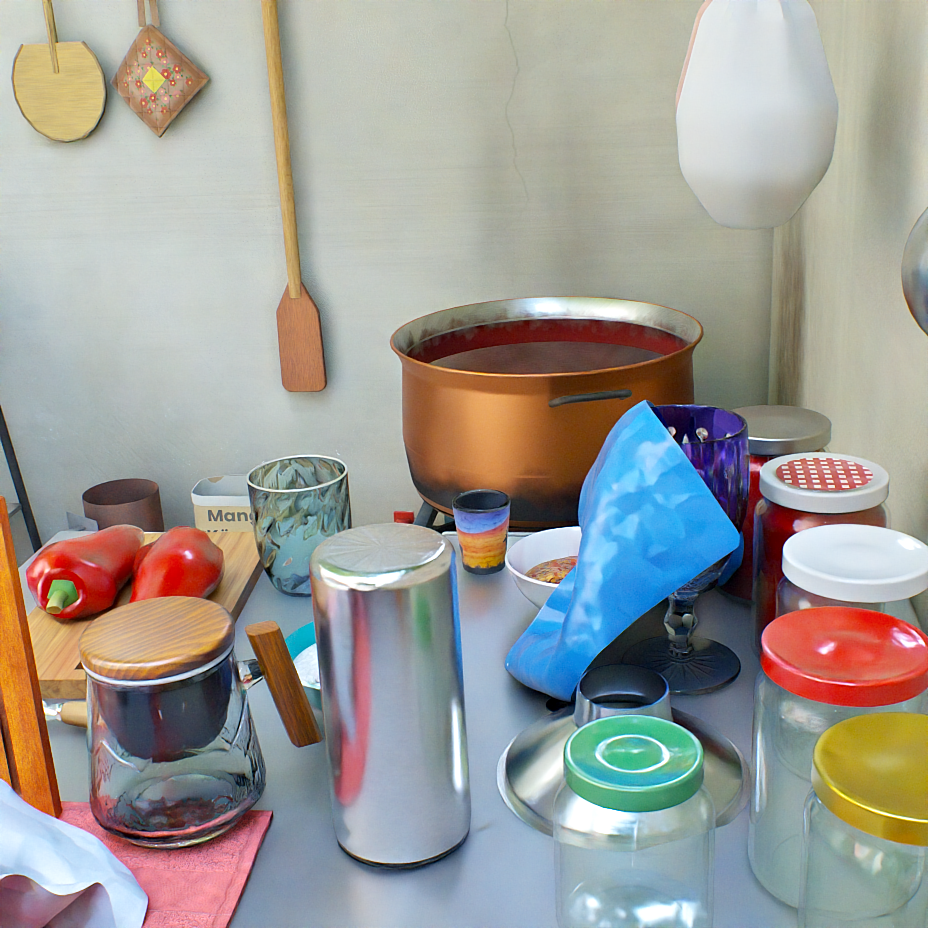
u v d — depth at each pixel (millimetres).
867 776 547
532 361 2452
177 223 2659
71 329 2775
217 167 2606
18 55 2549
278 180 2553
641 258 2544
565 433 1985
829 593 727
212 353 2747
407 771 696
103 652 707
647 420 831
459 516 1056
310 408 2757
